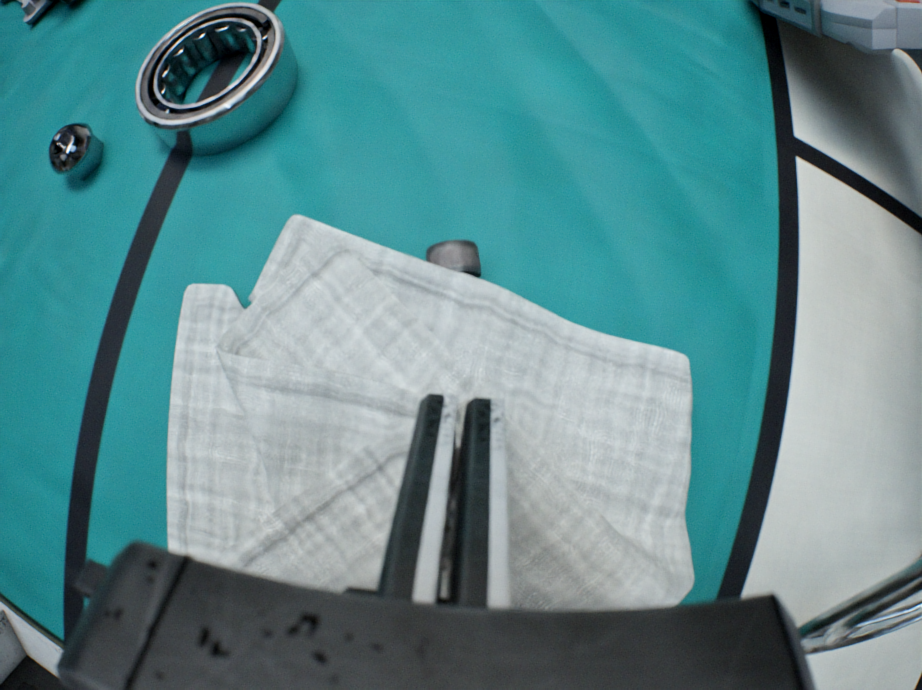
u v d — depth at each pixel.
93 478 0.130
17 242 0.142
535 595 0.118
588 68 0.163
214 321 0.136
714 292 0.150
